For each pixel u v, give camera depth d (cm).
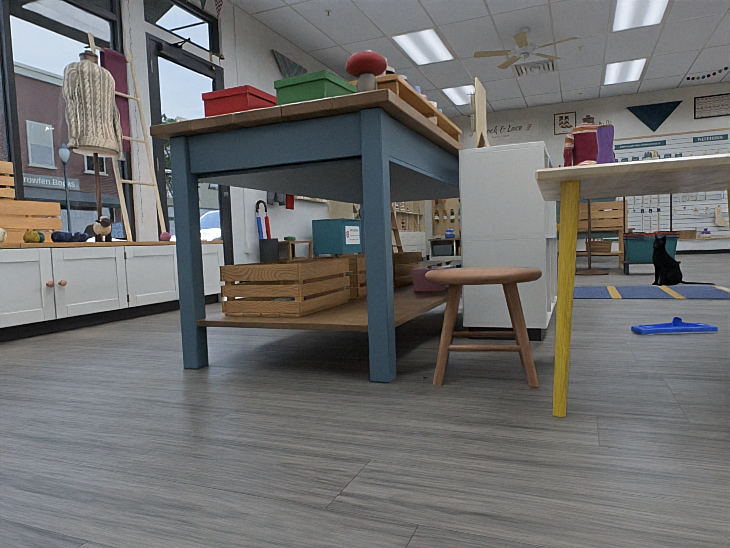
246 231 541.2
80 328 274.8
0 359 199.2
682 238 887.4
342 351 189.6
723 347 172.3
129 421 120.0
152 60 426.2
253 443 103.6
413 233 965.8
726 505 73.4
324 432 108.1
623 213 515.2
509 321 196.9
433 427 108.6
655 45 687.5
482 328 202.0
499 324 198.4
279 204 591.3
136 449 102.8
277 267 169.0
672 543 64.9
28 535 72.6
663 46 693.4
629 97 923.2
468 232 200.2
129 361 186.4
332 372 158.9
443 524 71.3
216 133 161.9
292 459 95.0
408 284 275.9
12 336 245.0
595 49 694.9
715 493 76.9
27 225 286.1
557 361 112.0
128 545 69.1
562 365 111.5
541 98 929.6
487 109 993.9
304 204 658.5
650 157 151.3
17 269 242.1
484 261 198.7
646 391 127.7
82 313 272.8
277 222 599.3
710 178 115.7
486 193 196.6
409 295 222.0
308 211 668.0
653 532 67.5
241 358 184.2
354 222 656.8
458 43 654.9
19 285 242.9
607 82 846.0
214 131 161.2
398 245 725.2
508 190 193.4
